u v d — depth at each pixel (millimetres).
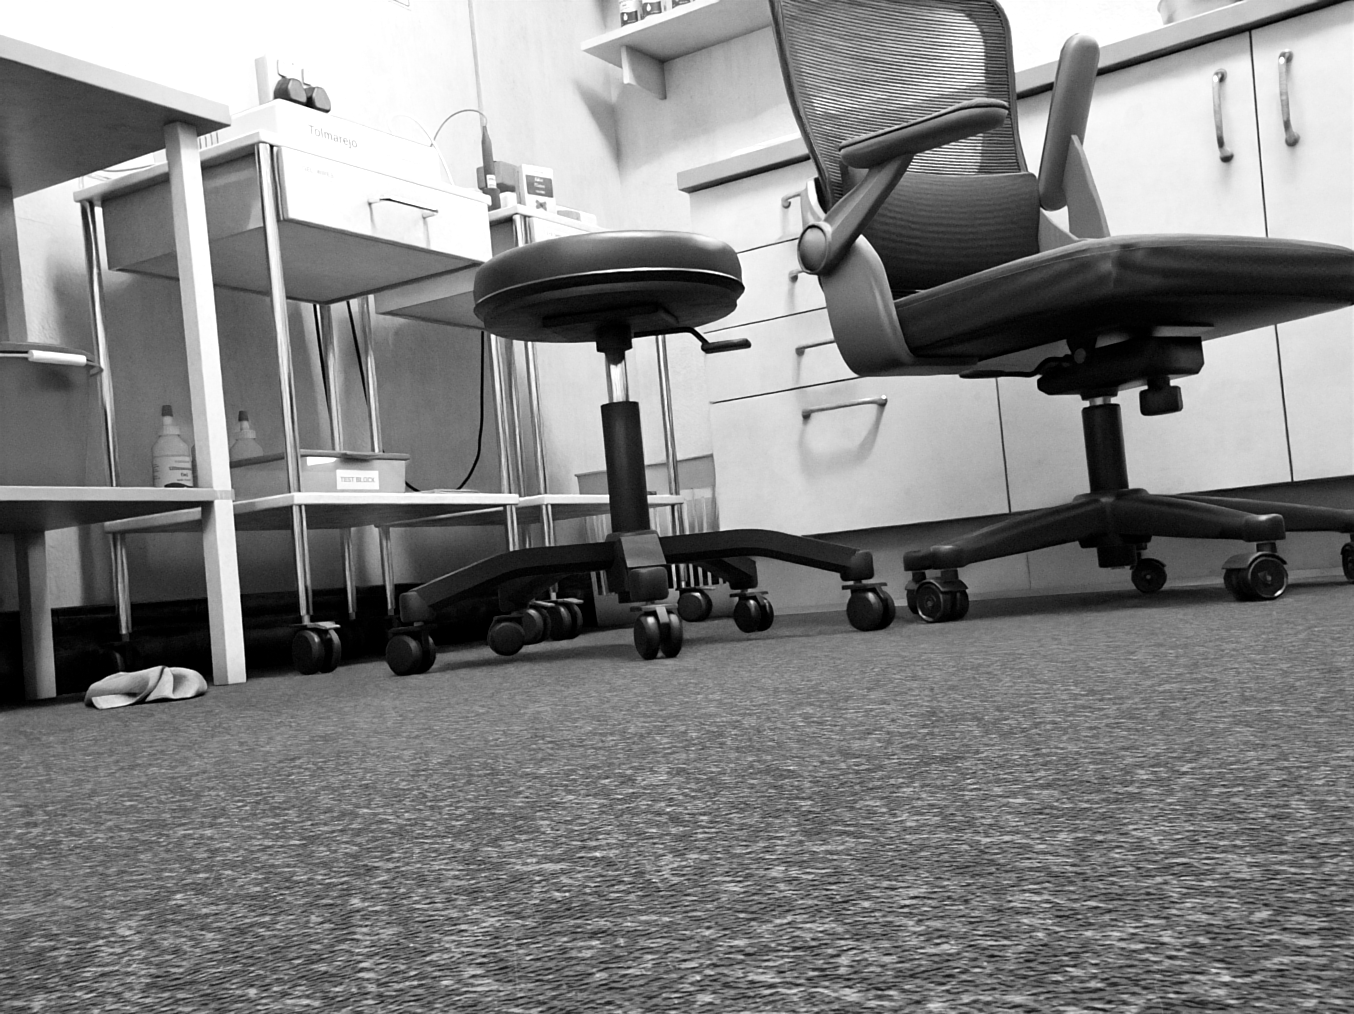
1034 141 2525
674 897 345
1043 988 250
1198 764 484
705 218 2889
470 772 644
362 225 2208
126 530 2254
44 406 1927
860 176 2090
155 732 1143
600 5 3756
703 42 3558
